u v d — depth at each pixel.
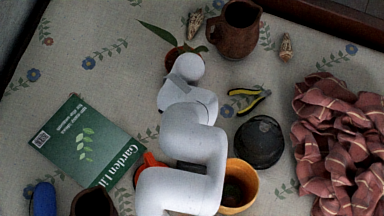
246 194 2.303
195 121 1.860
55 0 2.588
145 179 1.736
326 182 2.297
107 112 2.426
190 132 1.793
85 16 2.556
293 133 2.368
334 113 2.397
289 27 2.585
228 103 2.462
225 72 2.504
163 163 2.350
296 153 2.370
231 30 2.375
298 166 2.336
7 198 2.300
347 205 2.269
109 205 2.126
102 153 2.367
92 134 2.389
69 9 2.566
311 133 2.360
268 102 2.470
